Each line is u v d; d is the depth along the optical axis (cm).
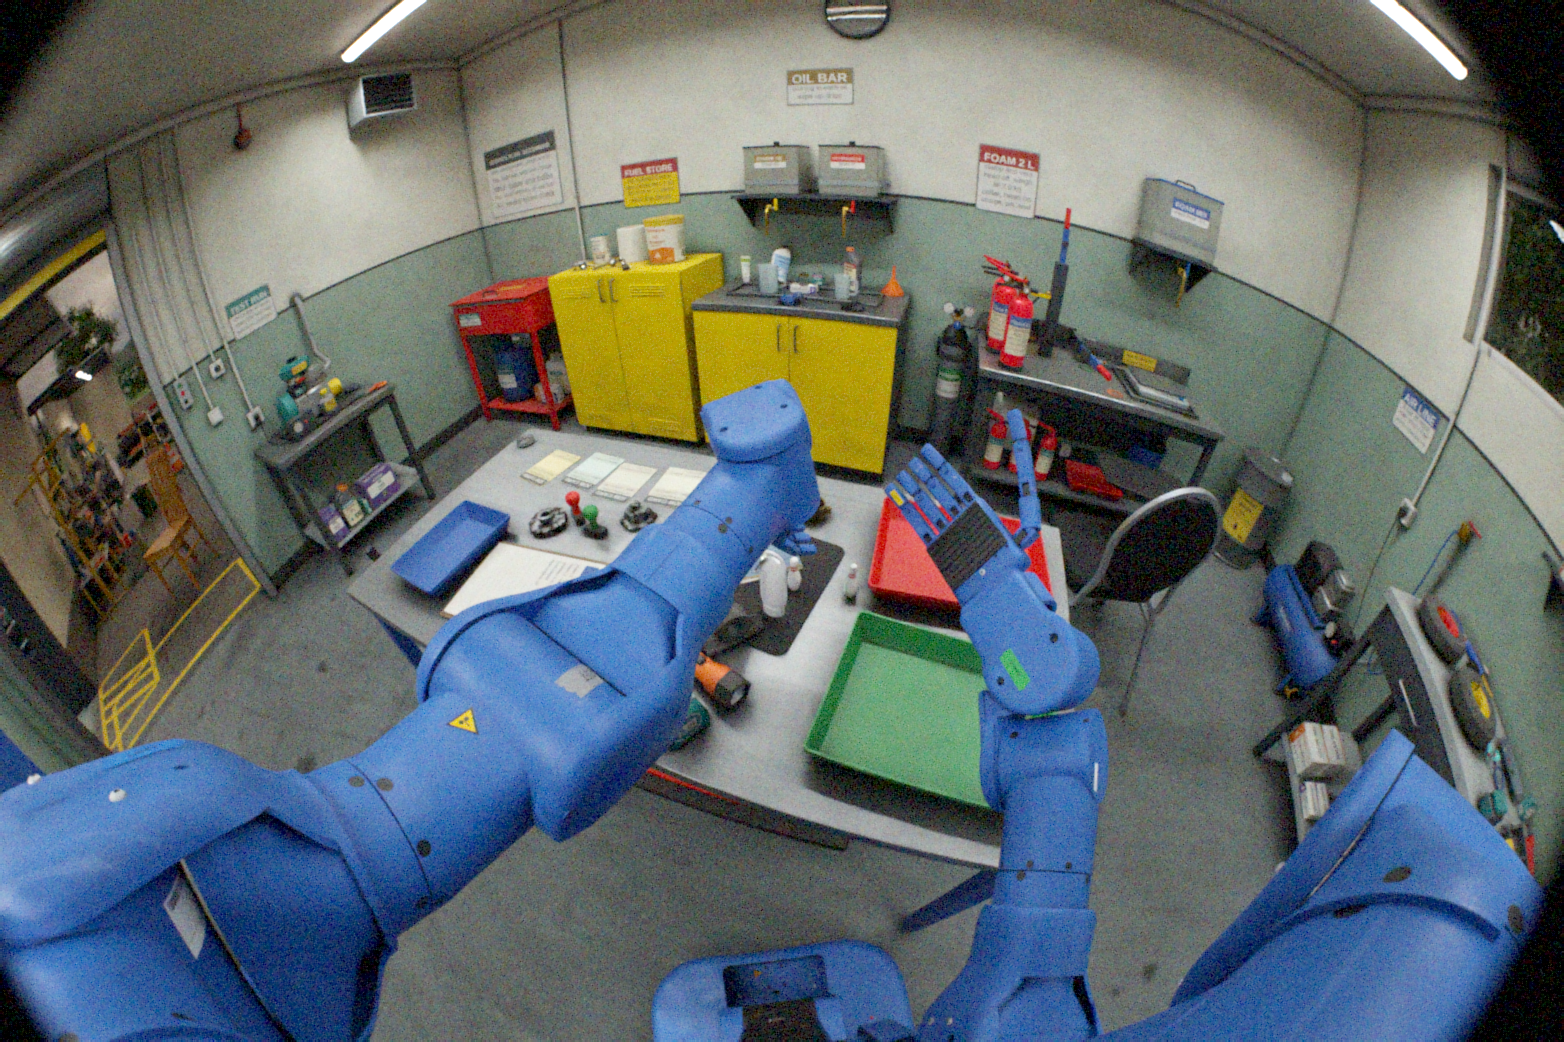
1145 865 104.4
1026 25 123.4
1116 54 113.2
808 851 126.6
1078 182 164.6
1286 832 91.9
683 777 64.5
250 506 187.5
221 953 5.7
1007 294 186.6
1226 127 106.5
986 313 222.2
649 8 167.9
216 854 7.2
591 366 279.5
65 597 128.4
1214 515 98.5
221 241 124.6
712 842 129.7
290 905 9.1
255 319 162.7
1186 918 86.3
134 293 85.5
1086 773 28.5
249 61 68.8
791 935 107.9
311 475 225.6
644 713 25.0
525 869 120.2
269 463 176.6
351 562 228.4
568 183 255.6
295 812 11.2
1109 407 178.1
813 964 86.6
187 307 119.7
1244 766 118.0
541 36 187.8
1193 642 165.5
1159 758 131.0
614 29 179.9
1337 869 5.5
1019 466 43.1
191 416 140.3
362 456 260.0
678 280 225.9
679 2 162.9
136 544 216.6
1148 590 125.7
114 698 128.7
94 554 189.1
